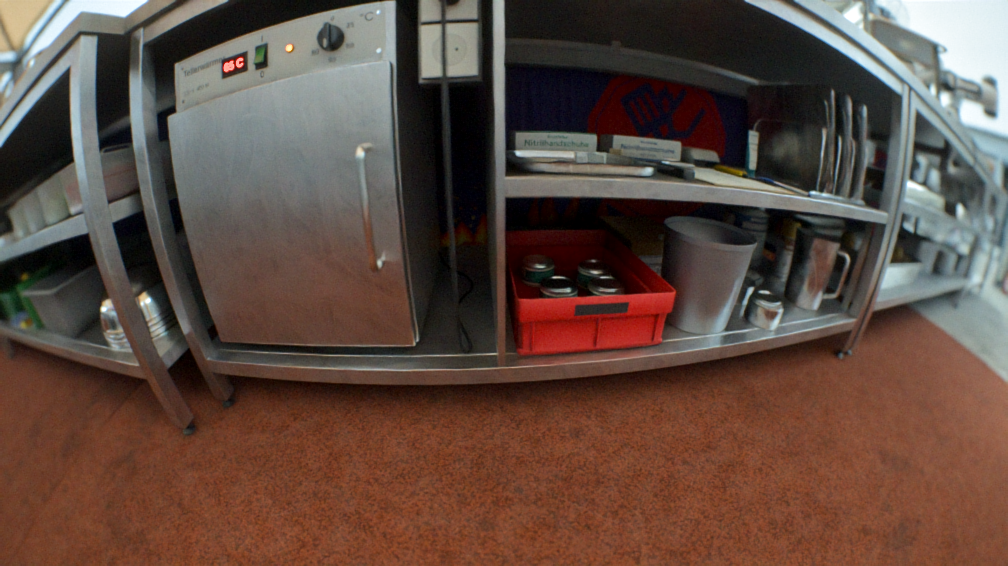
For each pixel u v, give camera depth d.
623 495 0.471
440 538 0.412
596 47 0.909
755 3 0.342
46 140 0.400
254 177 0.442
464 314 0.750
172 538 0.286
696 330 0.648
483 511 0.459
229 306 0.530
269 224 0.476
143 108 0.337
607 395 0.701
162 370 0.457
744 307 0.745
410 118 0.551
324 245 0.499
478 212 1.166
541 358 0.603
